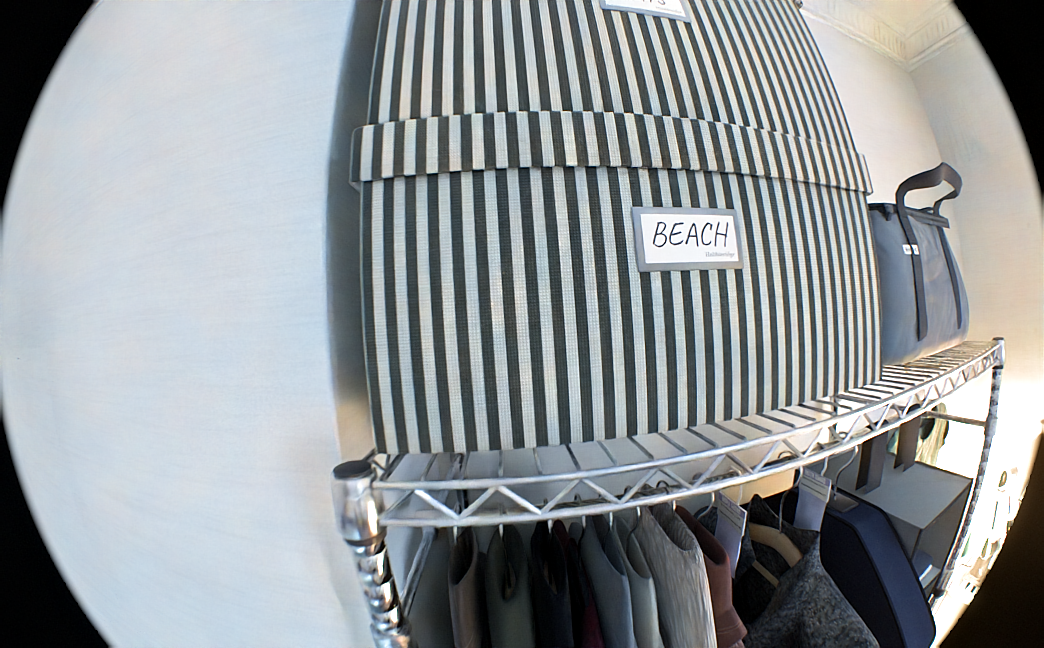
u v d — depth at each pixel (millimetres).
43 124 227
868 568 259
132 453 246
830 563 331
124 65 251
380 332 226
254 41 267
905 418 210
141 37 253
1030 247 370
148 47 255
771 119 247
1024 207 368
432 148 224
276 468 259
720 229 239
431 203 230
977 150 554
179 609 239
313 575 257
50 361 234
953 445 735
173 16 258
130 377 249
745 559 408
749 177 244
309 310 265
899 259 281
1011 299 502
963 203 701
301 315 265
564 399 231
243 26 266
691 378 237
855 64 741
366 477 187
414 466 477
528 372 231
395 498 380
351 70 299
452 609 291
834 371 245
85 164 246
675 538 352
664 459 197
